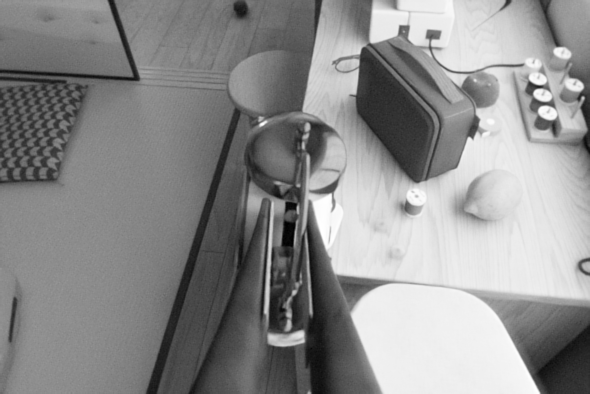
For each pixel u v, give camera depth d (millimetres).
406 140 771
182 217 1668
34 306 1468
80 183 1776
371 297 591
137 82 2134
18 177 1753
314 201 195
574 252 714
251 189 199
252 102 1346
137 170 1810
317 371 113
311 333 129
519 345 857
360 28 1094
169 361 1354
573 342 873
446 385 522
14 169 1747
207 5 2528
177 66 2204
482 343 550
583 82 926
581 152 840
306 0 2535
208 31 2375
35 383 1320
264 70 1435
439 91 721
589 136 885
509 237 734
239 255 196
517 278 690
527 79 940
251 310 126
